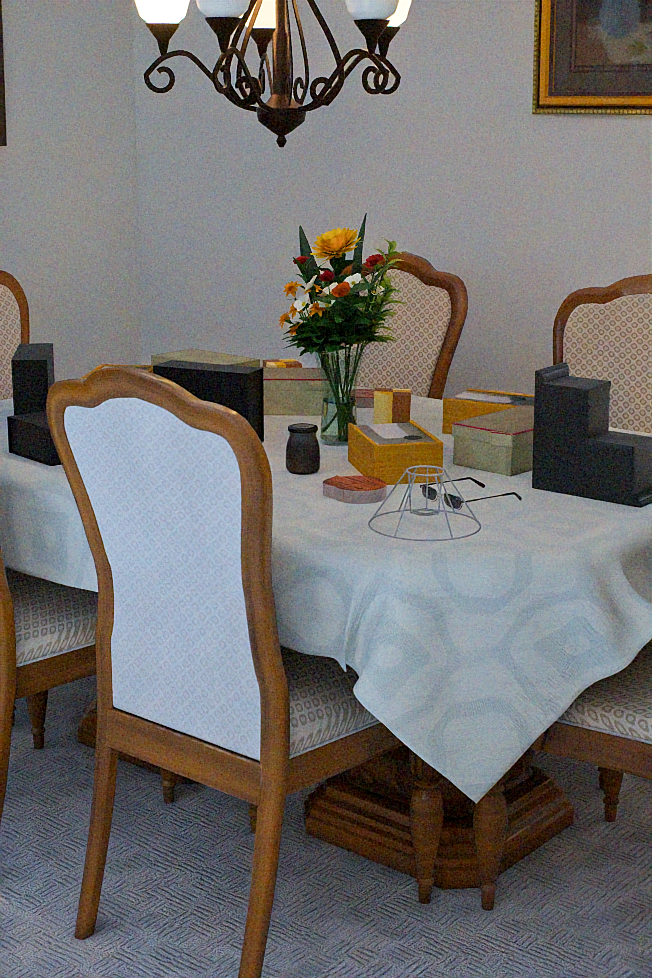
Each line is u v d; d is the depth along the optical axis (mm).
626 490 2783
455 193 4642
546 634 2508
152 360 3851
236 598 2443
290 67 2816
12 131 5055
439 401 3692
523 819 3104
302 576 2559
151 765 3459
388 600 2461
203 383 3233
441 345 4009
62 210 5274
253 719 2495
